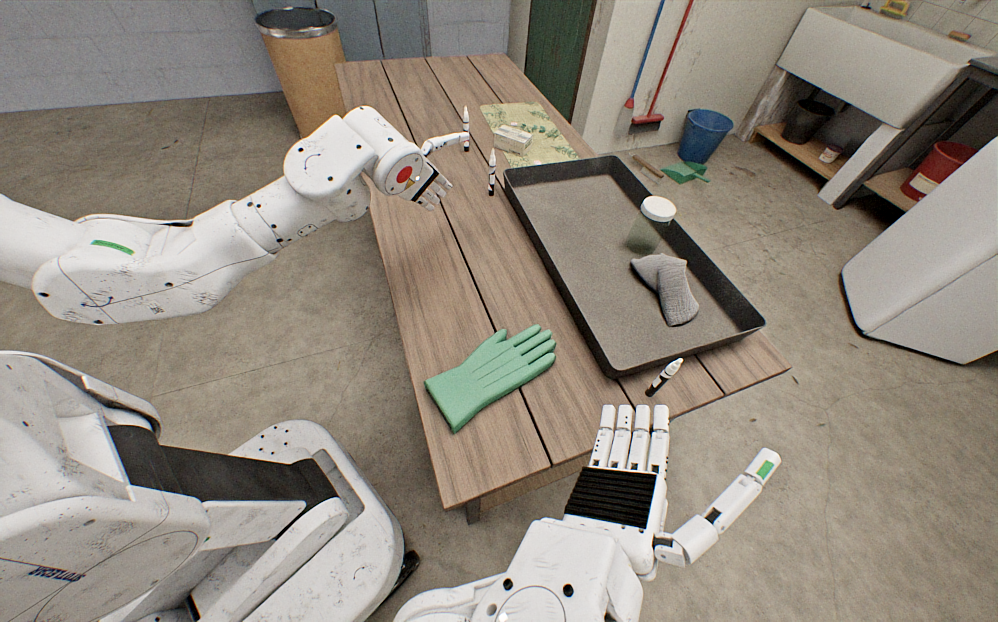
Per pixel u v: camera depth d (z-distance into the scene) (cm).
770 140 275.2
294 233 48.6
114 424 46.0
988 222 133.1
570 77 242.6
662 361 64.8
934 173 204.7
